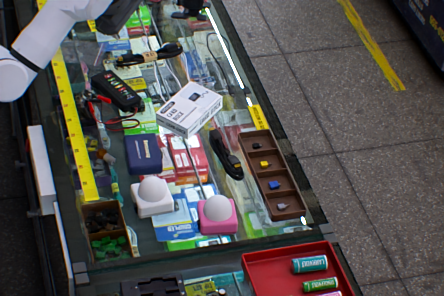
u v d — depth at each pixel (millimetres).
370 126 3700
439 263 3210
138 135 2090
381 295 3095
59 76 2262
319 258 1858
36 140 2112
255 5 4251
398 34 4156
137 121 2159
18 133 3301
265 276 1852
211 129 2112
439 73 3955
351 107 3777
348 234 3281
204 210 1914
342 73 3932
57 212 1967
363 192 3434
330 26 4169
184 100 2167
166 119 2130
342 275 1840
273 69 3924
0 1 3157
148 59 2310
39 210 2698
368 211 3367
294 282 1845
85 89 2212
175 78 2280
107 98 2188
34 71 1862
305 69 3936
